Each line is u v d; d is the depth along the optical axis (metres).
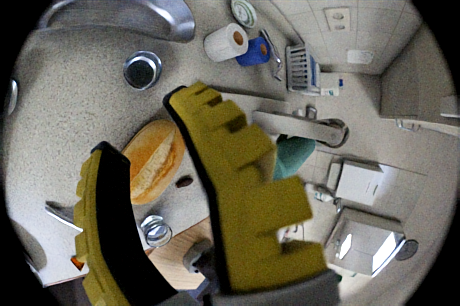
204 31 0.207
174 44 0.177
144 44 0.144
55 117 0.080
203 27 0.203
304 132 0.252
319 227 1.120
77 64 0.086
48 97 0.067
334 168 0.920
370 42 0.297
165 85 0.187
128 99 0.152
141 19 0.124
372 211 0.743
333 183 0.939
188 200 0.259
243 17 0.256
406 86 0.253
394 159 0.601
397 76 0.318
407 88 0.248
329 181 0.962
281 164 0.216
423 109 0.161
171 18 0.151
